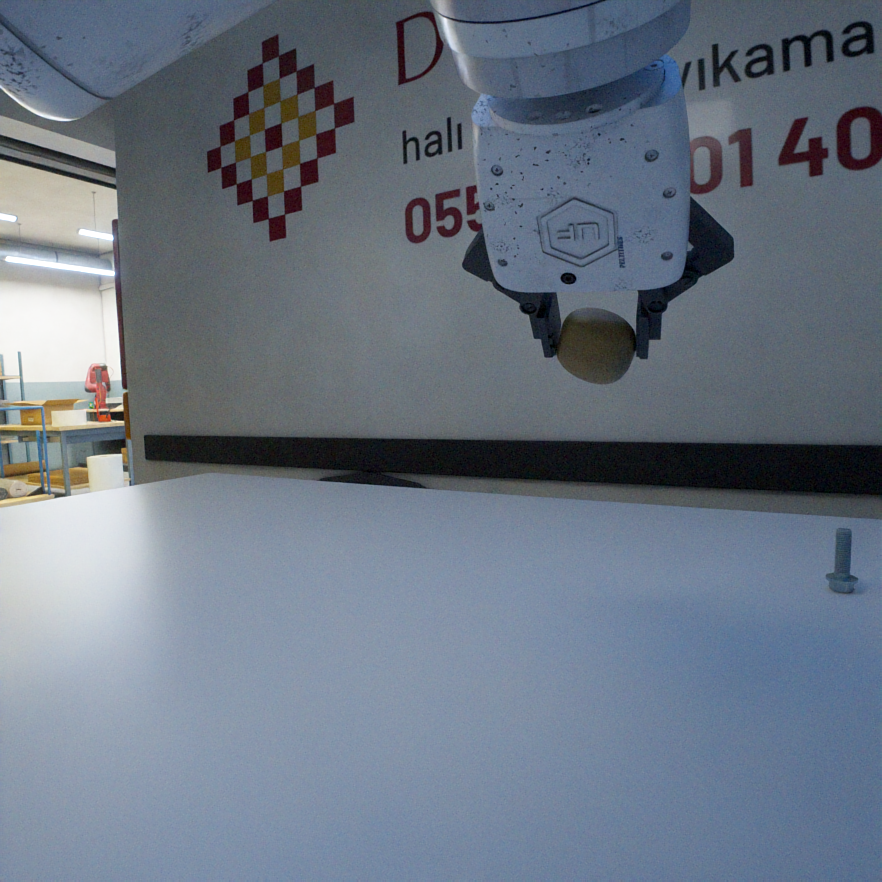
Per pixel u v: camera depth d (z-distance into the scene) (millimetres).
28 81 119
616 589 480
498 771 256
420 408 1305
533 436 1176
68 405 5909
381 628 420
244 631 421
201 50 1558
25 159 3301
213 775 258
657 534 647
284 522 779
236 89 1502
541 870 199
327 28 1337
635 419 1072
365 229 1335
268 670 360
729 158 951
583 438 1125
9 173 5545
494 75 205
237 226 1542
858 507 905
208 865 205
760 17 904
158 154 1685
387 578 533
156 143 1686
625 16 178
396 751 273
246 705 318
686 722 286
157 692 334
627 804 230
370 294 1344
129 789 247
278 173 1452
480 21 188
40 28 110
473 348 1225
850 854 195
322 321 1423
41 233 7648
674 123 223
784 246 924
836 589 445
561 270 295
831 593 444
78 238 8017
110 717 307
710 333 994
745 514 721
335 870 202
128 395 1863
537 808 231
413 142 1251
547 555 585
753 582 479
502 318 1186
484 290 1200
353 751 274
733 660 347
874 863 189
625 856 203
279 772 259
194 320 1664
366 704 317
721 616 414
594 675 339
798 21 877
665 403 1043
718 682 322
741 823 215
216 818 230
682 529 663
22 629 430
